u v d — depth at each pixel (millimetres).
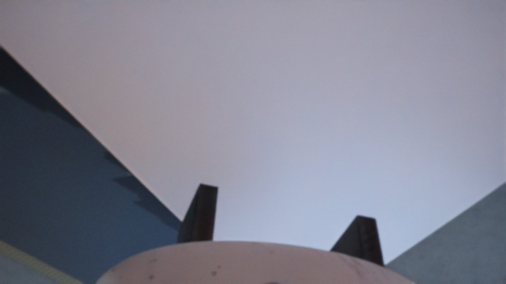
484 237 251
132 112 181
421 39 196
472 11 198
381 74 196
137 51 177
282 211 199
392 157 203
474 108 206
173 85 182
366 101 196
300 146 195
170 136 185
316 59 190
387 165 203
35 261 215
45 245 215
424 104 201
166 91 182
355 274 113
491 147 211
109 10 173
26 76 200
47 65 173
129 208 217
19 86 200
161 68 180
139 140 183
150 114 182
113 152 182
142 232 221
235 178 193
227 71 184
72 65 174
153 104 182
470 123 207
